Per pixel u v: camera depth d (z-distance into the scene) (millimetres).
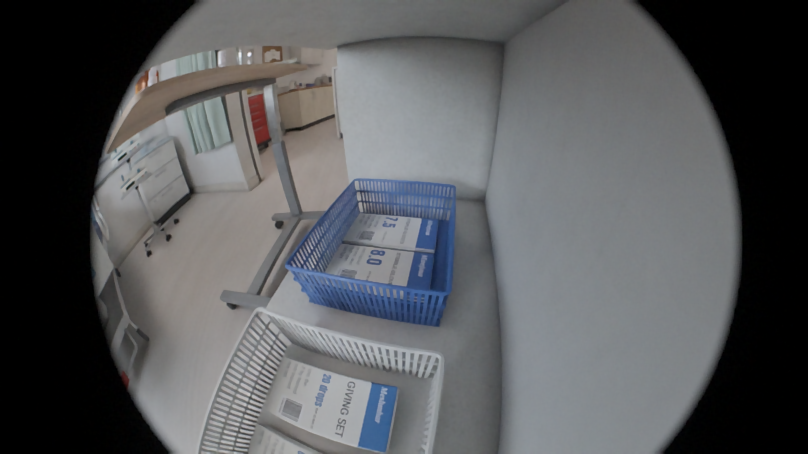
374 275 469
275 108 719
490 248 564
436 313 357
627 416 54
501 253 467
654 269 75
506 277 407
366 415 233
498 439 222
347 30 318
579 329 149
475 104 544
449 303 435
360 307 389
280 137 814
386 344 249
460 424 250
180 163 1460
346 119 628
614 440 50
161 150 981
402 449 217
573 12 94
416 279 463
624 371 78
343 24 272
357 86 551
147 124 184
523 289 310
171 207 1338
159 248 950
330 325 386
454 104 556
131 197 814
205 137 1080
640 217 92
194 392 360
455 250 557
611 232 126
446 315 413
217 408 142
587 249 160
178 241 1032
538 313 243
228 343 578
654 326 65
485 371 320
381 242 553
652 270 77
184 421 232
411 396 288
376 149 688
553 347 185
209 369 466
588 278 152
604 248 134
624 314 97
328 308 416
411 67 498
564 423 114
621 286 107
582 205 172
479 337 373
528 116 315
